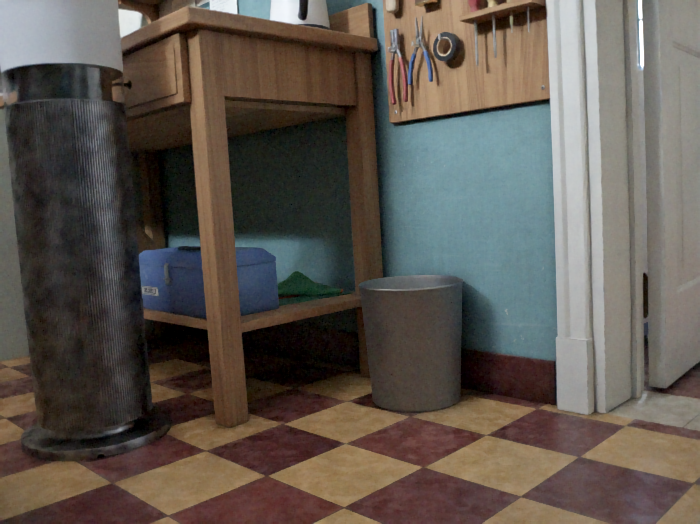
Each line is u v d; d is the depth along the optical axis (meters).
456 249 1.623
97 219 1.321
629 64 1.405
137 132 1.858
